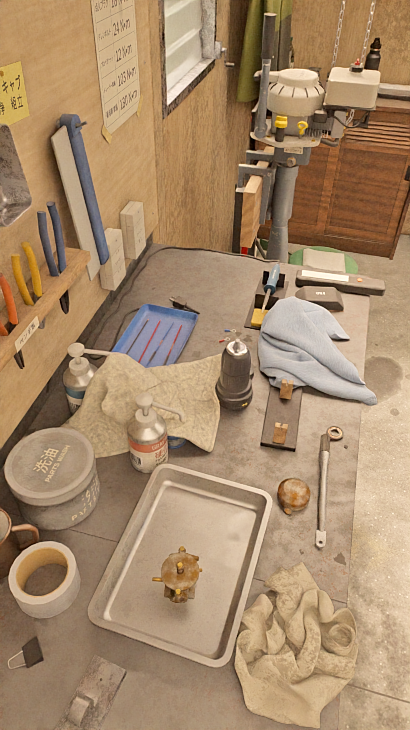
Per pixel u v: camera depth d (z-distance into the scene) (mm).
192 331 1314
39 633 793
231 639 757
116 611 815
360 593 1703
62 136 888
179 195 1858
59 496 853
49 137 900
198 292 1435
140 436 940
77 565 871
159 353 1248
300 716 702
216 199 2440
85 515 930
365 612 1659
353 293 1443
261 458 1034
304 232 3200
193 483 972
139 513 906
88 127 1027
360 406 1139
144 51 1217
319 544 896
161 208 1693
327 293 1385
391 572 1755
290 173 1795
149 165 1389
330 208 3085
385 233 3102
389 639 1602
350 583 1726
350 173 2929
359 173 2916
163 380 1153
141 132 1293
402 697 1490
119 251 1208
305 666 739
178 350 1256
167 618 808
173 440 1035
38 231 923
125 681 748
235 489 948
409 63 2779
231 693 739
